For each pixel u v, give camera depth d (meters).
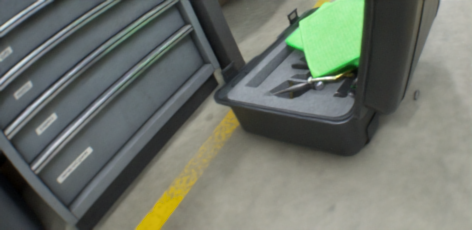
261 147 0.734
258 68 0.827
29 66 0.526
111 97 0.696
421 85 0.719
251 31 1.461
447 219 0.393
